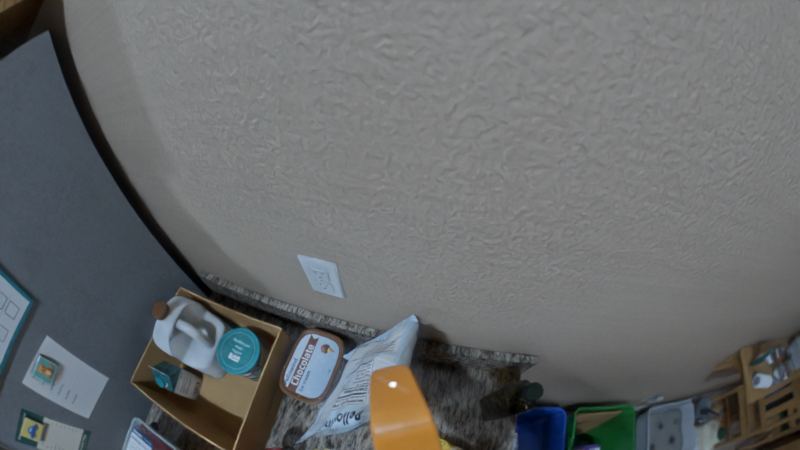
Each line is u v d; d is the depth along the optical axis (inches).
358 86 8.69
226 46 8.35
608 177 8.35
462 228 12.13
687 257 9.31
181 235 22.32
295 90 9.28
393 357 15.27
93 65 9.76
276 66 8.70
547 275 12.95
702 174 6.53
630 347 17.12
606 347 17.70
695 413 29.79
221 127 11.37
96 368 13.16
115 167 17.81
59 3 5.83
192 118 11.37
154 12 7.30
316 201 13.32
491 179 9.97
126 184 19.28
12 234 6.54
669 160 6.90
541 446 32.99
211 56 8.74
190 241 22.49
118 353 16.16
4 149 5.26
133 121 12.64
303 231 15.46
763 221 5.81
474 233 12.16
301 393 19.08
